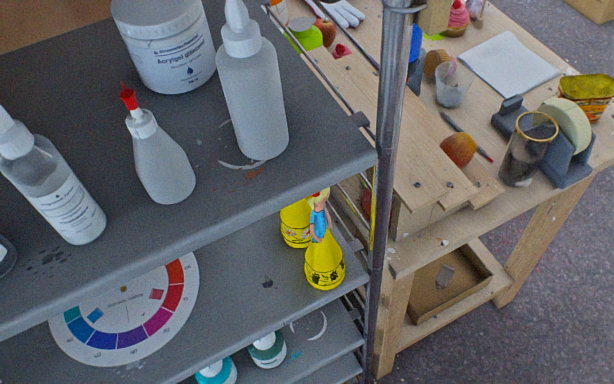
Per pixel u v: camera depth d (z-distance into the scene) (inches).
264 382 38.58
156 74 22.37
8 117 14.50
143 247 18.84
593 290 67.86
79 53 25.58
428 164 34.18
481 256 62.20
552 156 35.95
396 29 15.96
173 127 22.26
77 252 18.88
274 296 29.99
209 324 29.23
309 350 39.78
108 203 20.10
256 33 16.59
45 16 37.91
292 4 51.13
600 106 38.31
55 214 17.14
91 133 22.34
